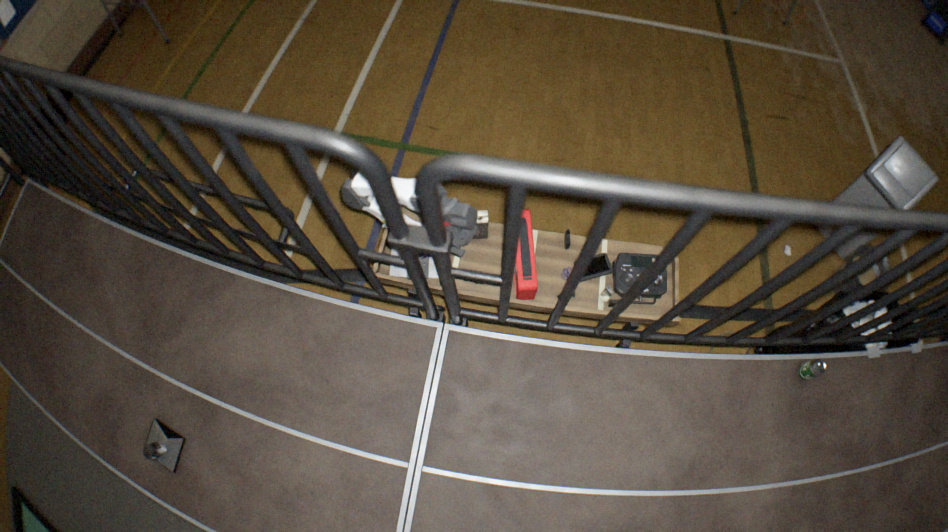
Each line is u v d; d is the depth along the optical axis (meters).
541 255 1.536
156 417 1.113
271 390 1.281
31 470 0.991
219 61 3.197
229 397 1.234
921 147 3.219
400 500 1.121
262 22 3.491
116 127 2.720
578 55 3.503
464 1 3.794
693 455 1.262
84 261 1.402
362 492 1.120
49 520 0.787
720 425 1.326
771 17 4.057
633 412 1.358
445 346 1.461
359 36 3.458
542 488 1.187
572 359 1.466
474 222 1.173
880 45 4.020
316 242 2.432
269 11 3.578
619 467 1.239
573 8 3.842
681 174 2.914
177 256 1.515
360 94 3.112
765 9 4.125
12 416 1.178
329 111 3.001
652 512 1.139
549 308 1.387
